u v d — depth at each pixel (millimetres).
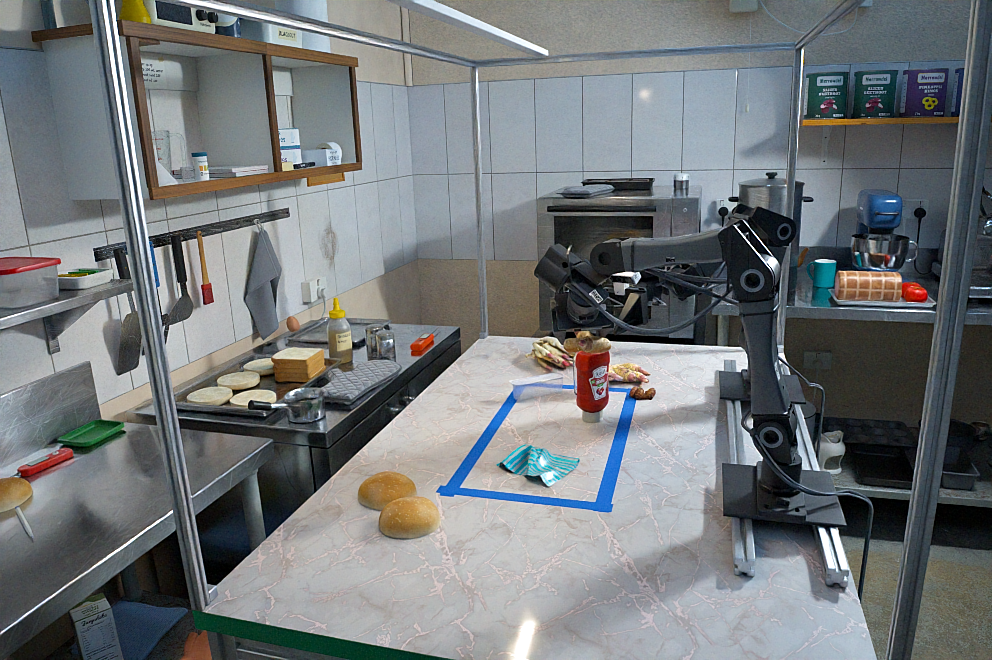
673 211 2604
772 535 1165
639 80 3057
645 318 1485
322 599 1048
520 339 2313
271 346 2282
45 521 1255
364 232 3024
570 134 3203
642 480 1367
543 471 1401
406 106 3365
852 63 2805
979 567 2438
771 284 1114
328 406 1758
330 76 2393
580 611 1002
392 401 1936
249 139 1994
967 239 627
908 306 2377
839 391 3162
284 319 2488
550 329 2865
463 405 1776
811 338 3138
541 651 927
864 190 2757
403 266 3436
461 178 3407
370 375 1888
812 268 3032
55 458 1480
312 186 2617
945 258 647
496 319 3555
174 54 1892
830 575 1026
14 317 1275
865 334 3066
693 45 2963
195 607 1030
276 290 2346
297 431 1629
